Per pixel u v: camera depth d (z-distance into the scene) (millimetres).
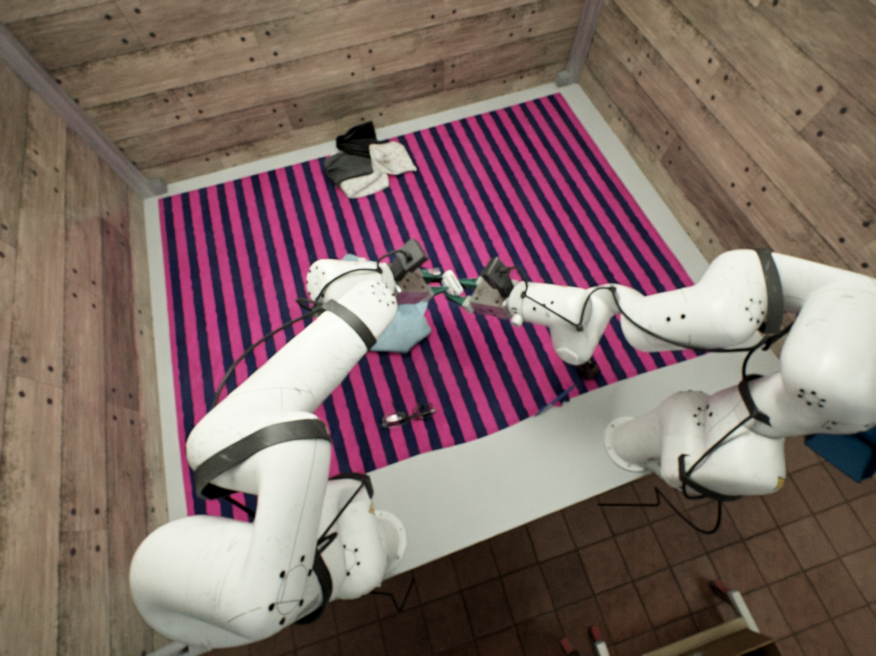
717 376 1032
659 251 1181
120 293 1020
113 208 1112
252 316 1119
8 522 588
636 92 1219
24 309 731
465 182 1294
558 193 1271
